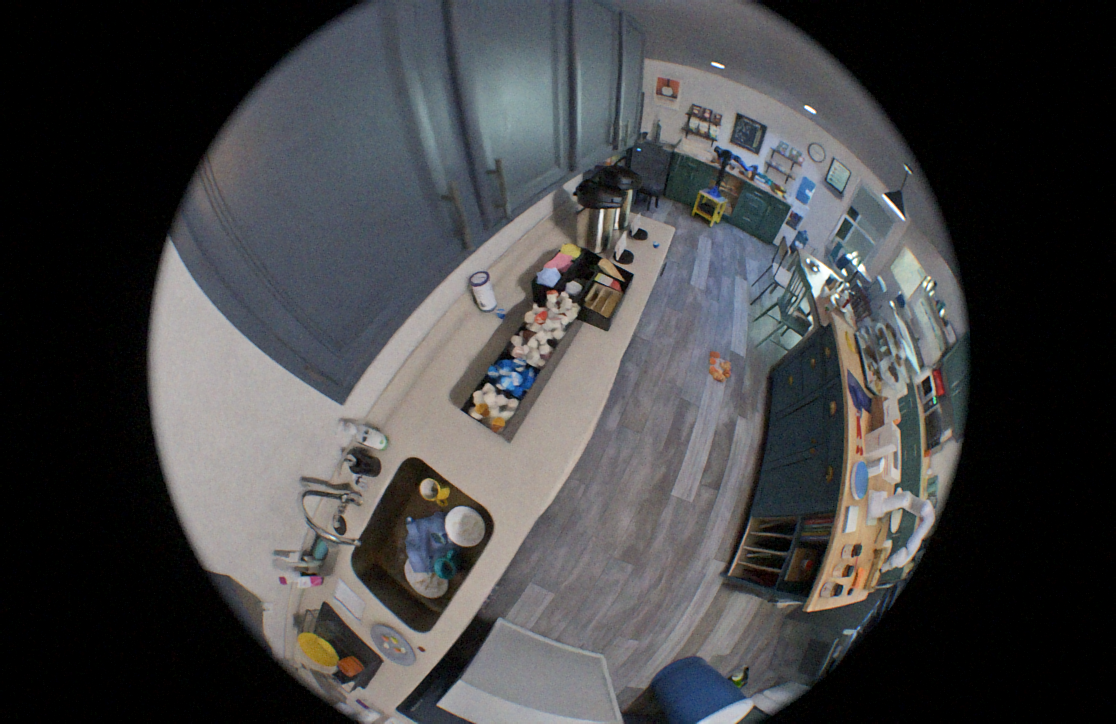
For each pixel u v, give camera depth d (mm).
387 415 767
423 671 286
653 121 2635
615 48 347
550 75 308
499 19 116
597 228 1016
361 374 340
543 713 258
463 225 351
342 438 602
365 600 417
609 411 1714
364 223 231
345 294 254
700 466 1486
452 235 380
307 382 241
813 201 2018
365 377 640
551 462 705
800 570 556
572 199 1323
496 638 789
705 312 2140
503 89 263
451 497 819
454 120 252
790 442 1145
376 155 186
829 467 684
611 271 978
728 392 1741
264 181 72
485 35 139
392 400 770
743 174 2345
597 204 906
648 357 1914
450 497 819
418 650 344
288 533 358
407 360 783
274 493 332
